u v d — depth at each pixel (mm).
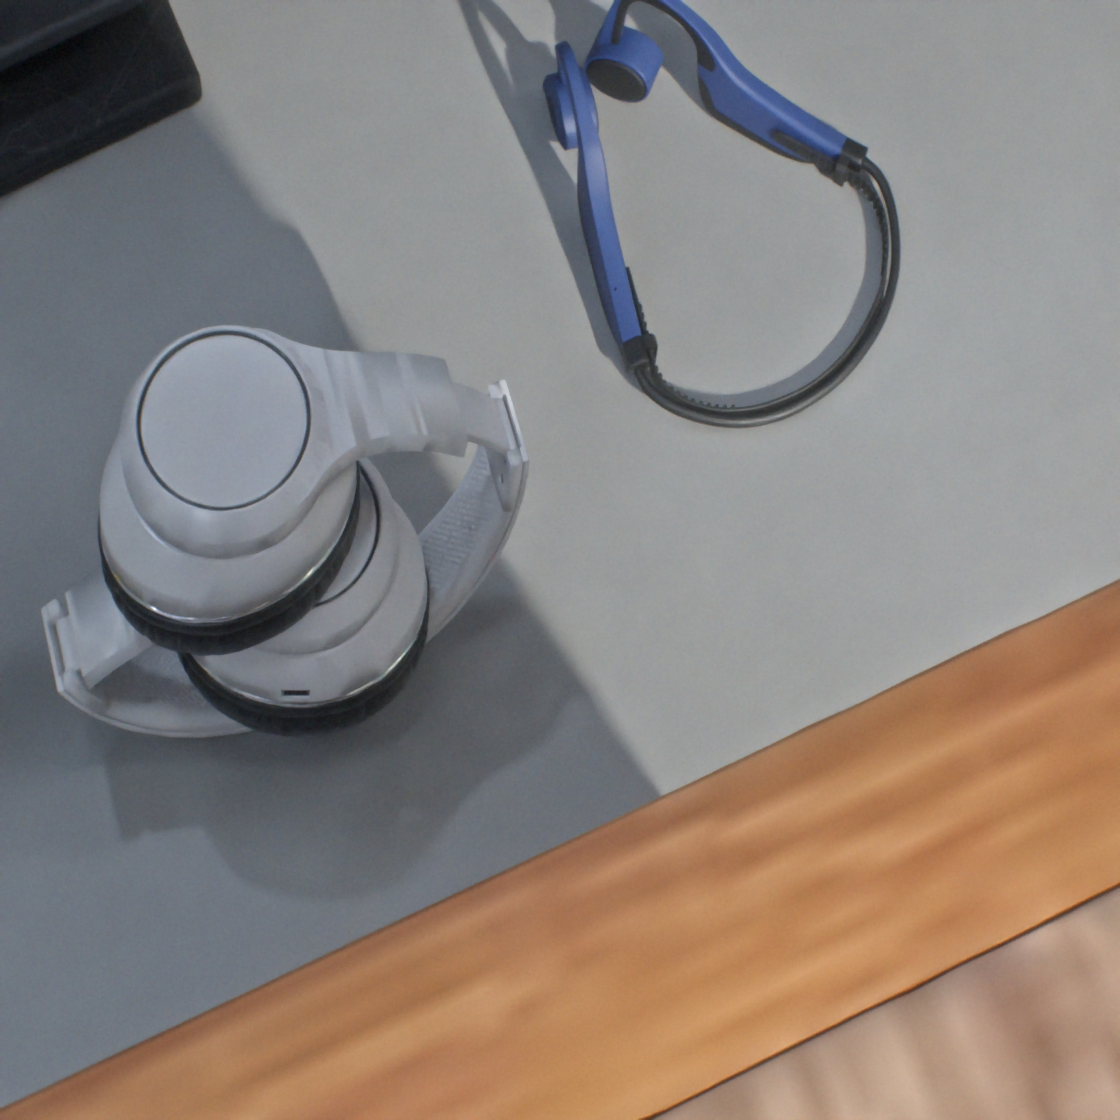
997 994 462
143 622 959
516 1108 456
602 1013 462
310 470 943
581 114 1107
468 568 1024
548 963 466
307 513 948
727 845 474
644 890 471
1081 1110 453
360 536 993
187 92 1159
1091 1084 455
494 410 997
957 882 471
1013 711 484
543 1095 456
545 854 475
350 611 983
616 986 464
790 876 472
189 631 953
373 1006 464
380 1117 455
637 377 1092
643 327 1099
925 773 479
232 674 996
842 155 1130
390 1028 462
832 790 478
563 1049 460
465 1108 456
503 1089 457
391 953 468
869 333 1104
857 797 478
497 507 1009
